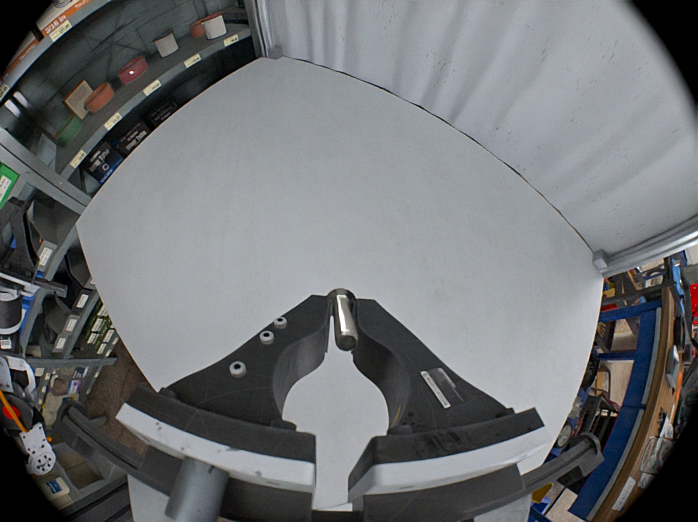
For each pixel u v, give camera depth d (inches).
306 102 18.59
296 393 11.25
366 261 13.87
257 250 13.82
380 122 17.94
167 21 17.82
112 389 32.01
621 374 35.01
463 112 16.48
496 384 11.49
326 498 8.88
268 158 16.18
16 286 2.71
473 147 17.77
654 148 4.79
